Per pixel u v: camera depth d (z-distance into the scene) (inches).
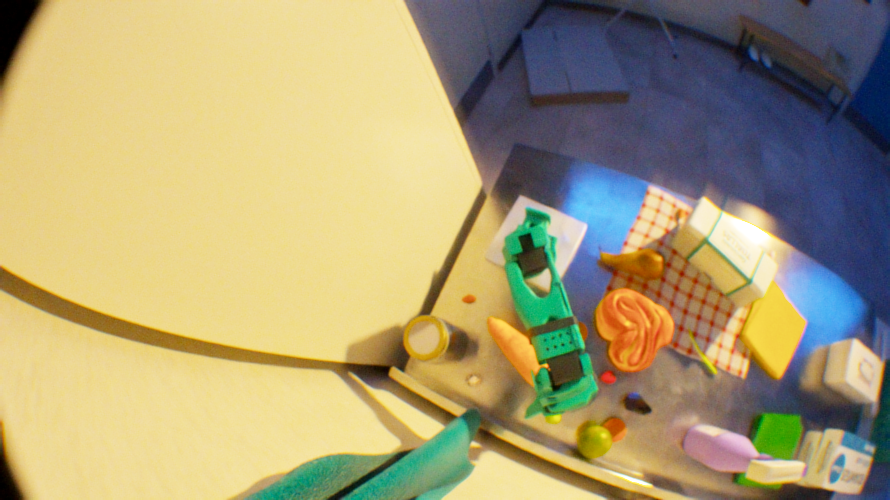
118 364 5.36
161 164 6.24
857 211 37.61
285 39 8.33
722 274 17.82
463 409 19.96
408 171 18.77
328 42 10.04
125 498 2.13
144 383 5.93
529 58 74.23
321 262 14.92
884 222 31.27
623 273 22.26
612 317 19.78
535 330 12.46
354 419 14.64
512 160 28.06
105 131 3.85
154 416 5.19
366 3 10.45
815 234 42.78
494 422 19.27
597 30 73.16
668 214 22.62
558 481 17.36
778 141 51.84
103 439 2.76
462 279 25.56
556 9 87.63
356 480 7.74
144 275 6.62
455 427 11.96
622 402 19.38
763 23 45.48
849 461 6.61
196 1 4.49
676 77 65.86
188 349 10.09
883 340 10.45
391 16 12.06
